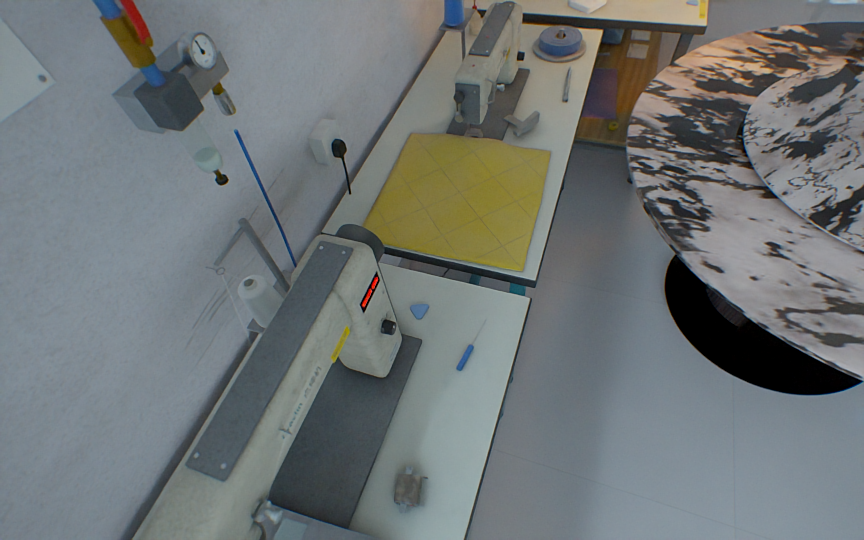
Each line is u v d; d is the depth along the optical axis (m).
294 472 0.855
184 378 0.902
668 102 1.445
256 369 0.593
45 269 0.611
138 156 0.700
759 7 3.094
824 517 1.410
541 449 1.593
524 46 1.647
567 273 2.003
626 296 1.912
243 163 0.921
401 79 1.549
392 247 1.163
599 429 1.615
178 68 0.677
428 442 0.878
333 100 1.182
